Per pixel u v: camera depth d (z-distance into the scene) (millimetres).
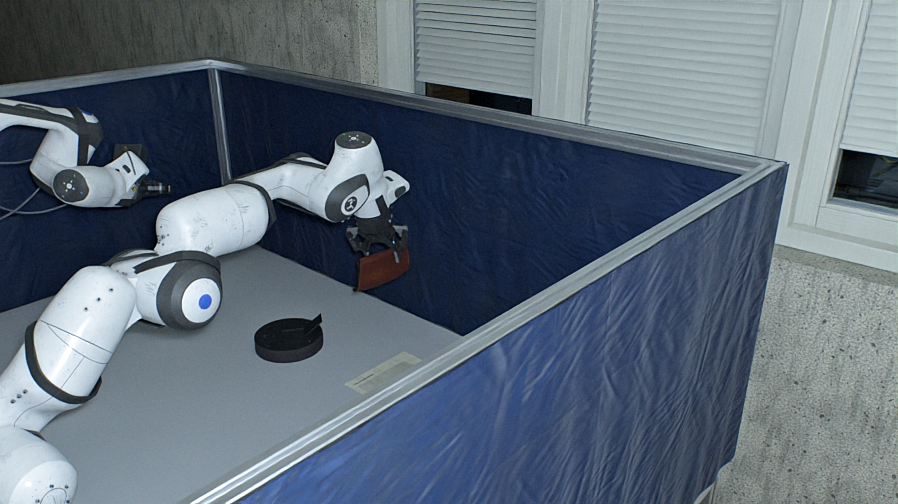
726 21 1581
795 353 1562
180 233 1133
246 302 2222
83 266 2313
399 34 2173
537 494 898
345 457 603
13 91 2011
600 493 1062
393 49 2179
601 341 918
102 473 1518
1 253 2124
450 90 5986
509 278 1863
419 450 683
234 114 2479
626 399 1032
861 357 1475
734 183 1207
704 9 1604
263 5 2359
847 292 1455
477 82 2079
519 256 1817
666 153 1439
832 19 1418
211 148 2547
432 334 2044
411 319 2123
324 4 2174
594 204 1619
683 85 1689
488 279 1911
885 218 1478
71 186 1503
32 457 938
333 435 601
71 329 1009
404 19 2142
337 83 2025
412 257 2080
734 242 1200
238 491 541
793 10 1470
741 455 1721
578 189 1638
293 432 1643
